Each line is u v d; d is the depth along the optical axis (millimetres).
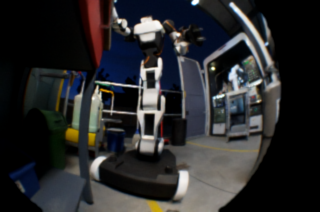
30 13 71
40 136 315
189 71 1997
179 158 819
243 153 267
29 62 266
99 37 276
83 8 121
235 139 718
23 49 170
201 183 275
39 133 318
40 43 175
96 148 707
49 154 309
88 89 344
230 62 1510
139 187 305
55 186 113
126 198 277
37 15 87
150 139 584
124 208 188
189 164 621
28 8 56
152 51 763
